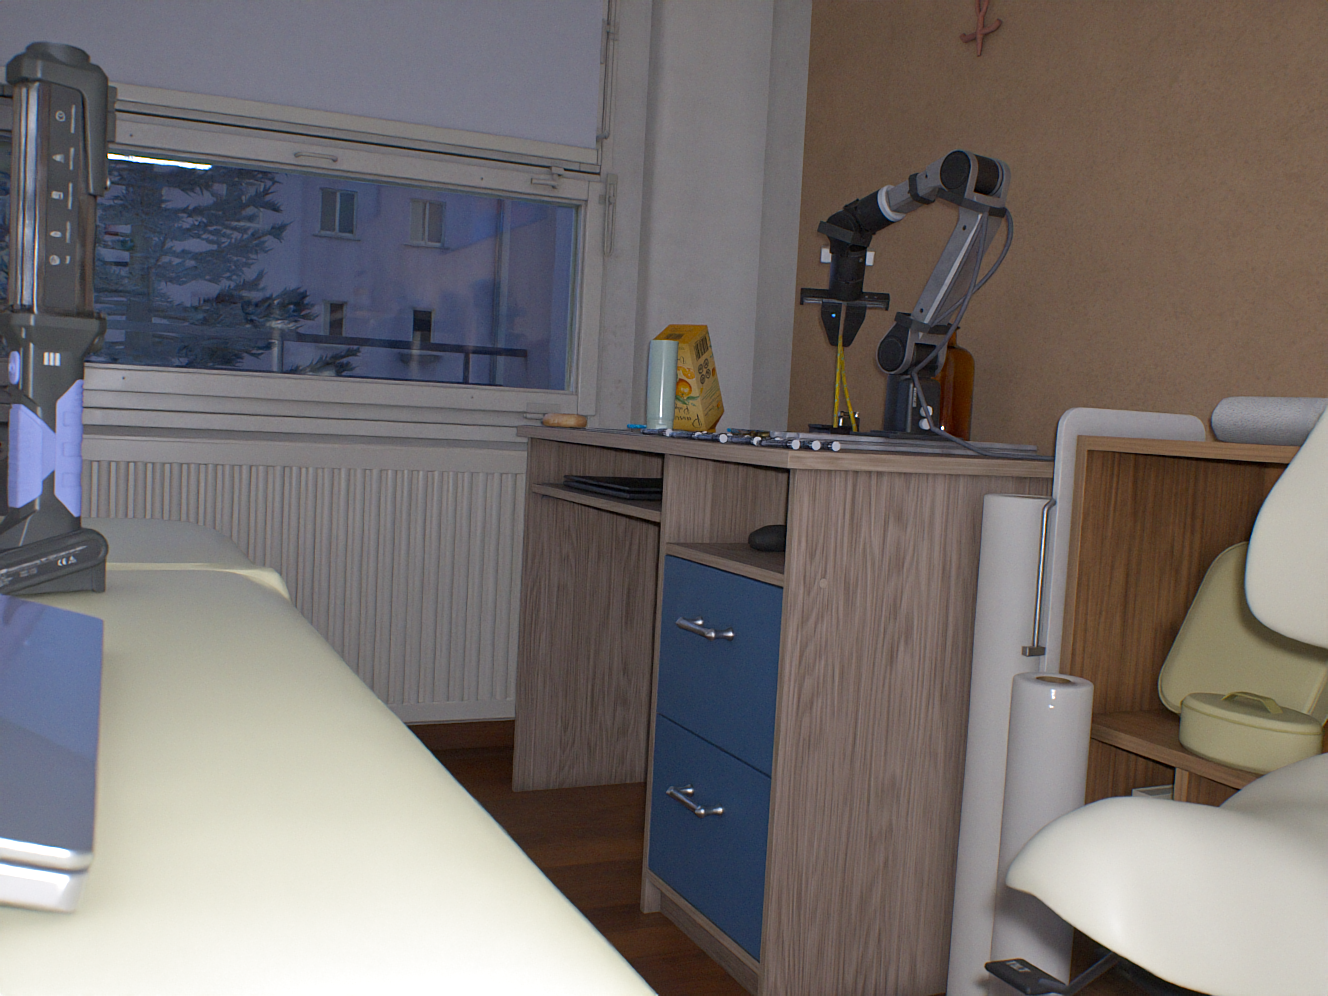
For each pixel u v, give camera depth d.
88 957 0.298
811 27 2.852
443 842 0.398
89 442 2.429
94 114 0.797
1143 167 1.939
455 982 0.297
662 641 1.976
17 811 0.331
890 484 1.671
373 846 0.385
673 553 1.948
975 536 1.736
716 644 1.808
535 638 2.612
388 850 0.383
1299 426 1.380
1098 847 0.671
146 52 2.459
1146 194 1.933
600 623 2.669
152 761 0.459
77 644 0.560
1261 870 0.673
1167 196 1.895
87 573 0.822
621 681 2.701
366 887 0.352
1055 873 0.677
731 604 1.769
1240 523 1.696
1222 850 0.675
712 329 3.022
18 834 0.315
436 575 2.738
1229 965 0.643
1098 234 2.025
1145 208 1.935
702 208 2.984
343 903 0.340
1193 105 1.851
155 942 0.308
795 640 1.630
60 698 0.459
